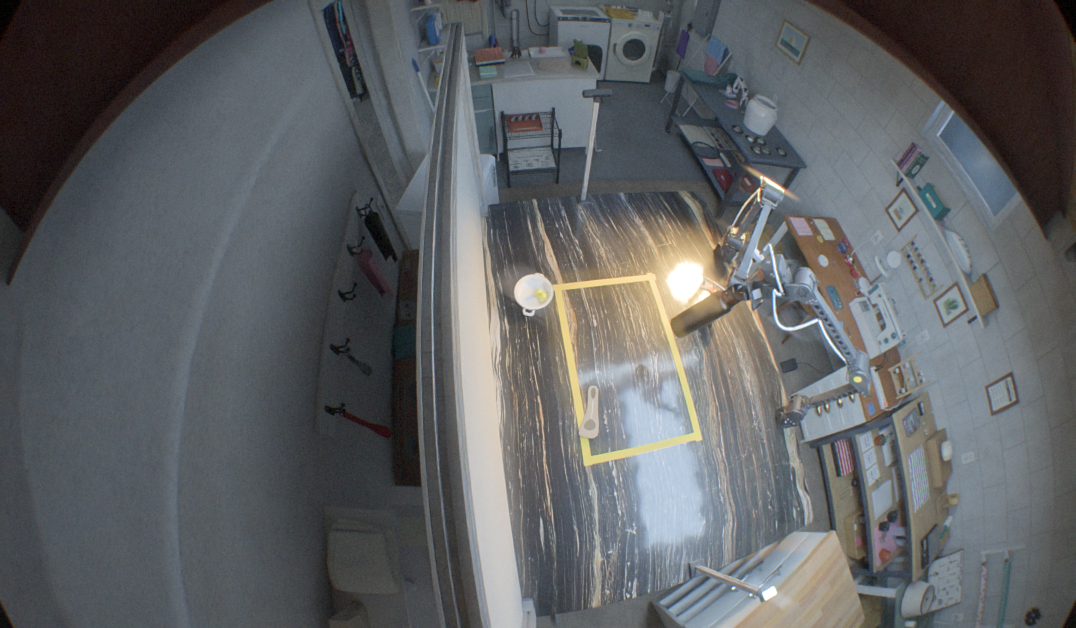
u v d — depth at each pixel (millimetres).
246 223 545
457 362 399
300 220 772
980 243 746
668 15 3239
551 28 3657
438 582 272
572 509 1123
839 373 1638
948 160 886
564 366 1359
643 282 1532
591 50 3117
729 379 1328
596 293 1504
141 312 270
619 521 1099
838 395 891
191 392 368
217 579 295
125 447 204
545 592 987
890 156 1341
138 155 228
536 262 1573
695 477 1159
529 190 3033
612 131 3491
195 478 332
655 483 1156
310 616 490
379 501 1047
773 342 2385
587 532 1085
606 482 1164
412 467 1224
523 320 1446
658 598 1614
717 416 1260
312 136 802
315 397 789
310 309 815
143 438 243
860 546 1456
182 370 353
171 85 255
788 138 2379
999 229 576
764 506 1084
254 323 571
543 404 1293
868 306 1587
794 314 2499
